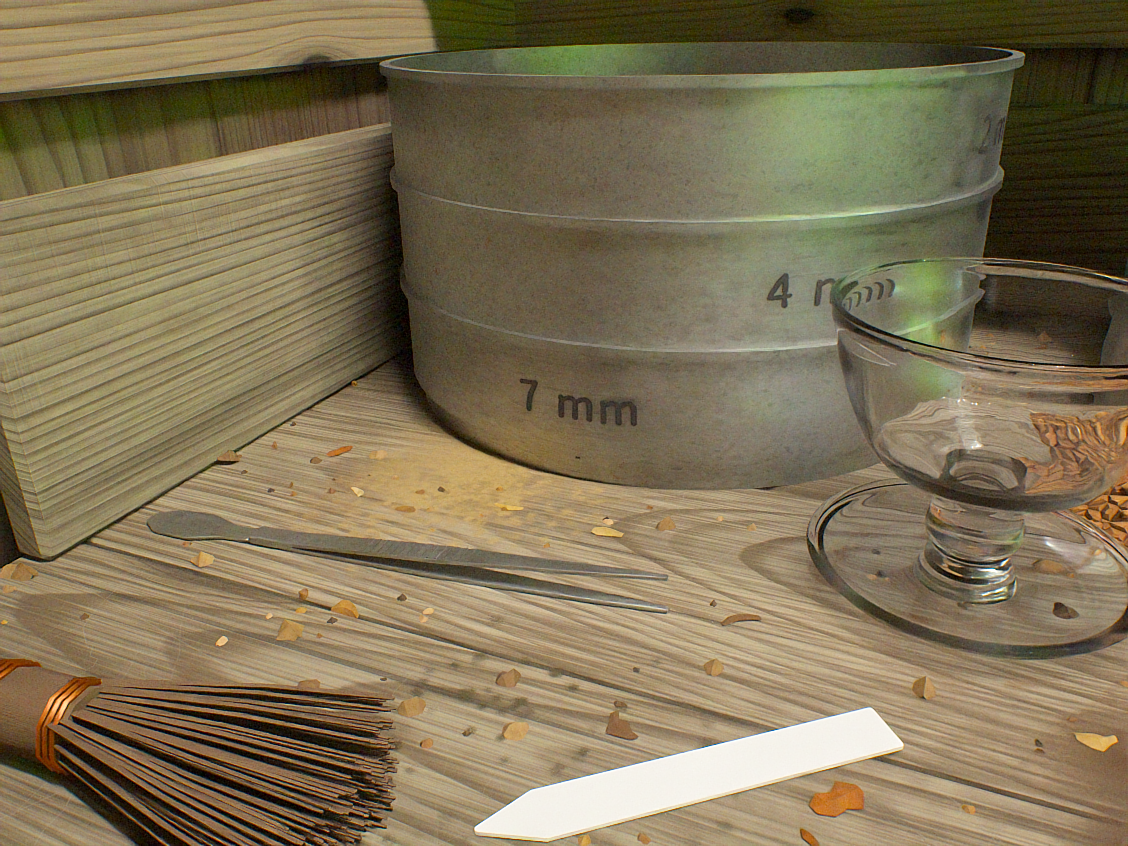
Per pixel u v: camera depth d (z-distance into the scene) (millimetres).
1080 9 535
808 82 319
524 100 343
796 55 566
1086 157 540
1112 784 240
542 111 341
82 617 316
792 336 360
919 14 568
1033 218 563
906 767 253
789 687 278
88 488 358
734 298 352
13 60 330
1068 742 254
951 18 562
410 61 484
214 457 419
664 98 324
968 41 563
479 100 355
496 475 407
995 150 391
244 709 243
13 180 369
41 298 328
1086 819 231
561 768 250
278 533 358
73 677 258
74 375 345
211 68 415
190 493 398
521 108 345
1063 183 549
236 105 472
